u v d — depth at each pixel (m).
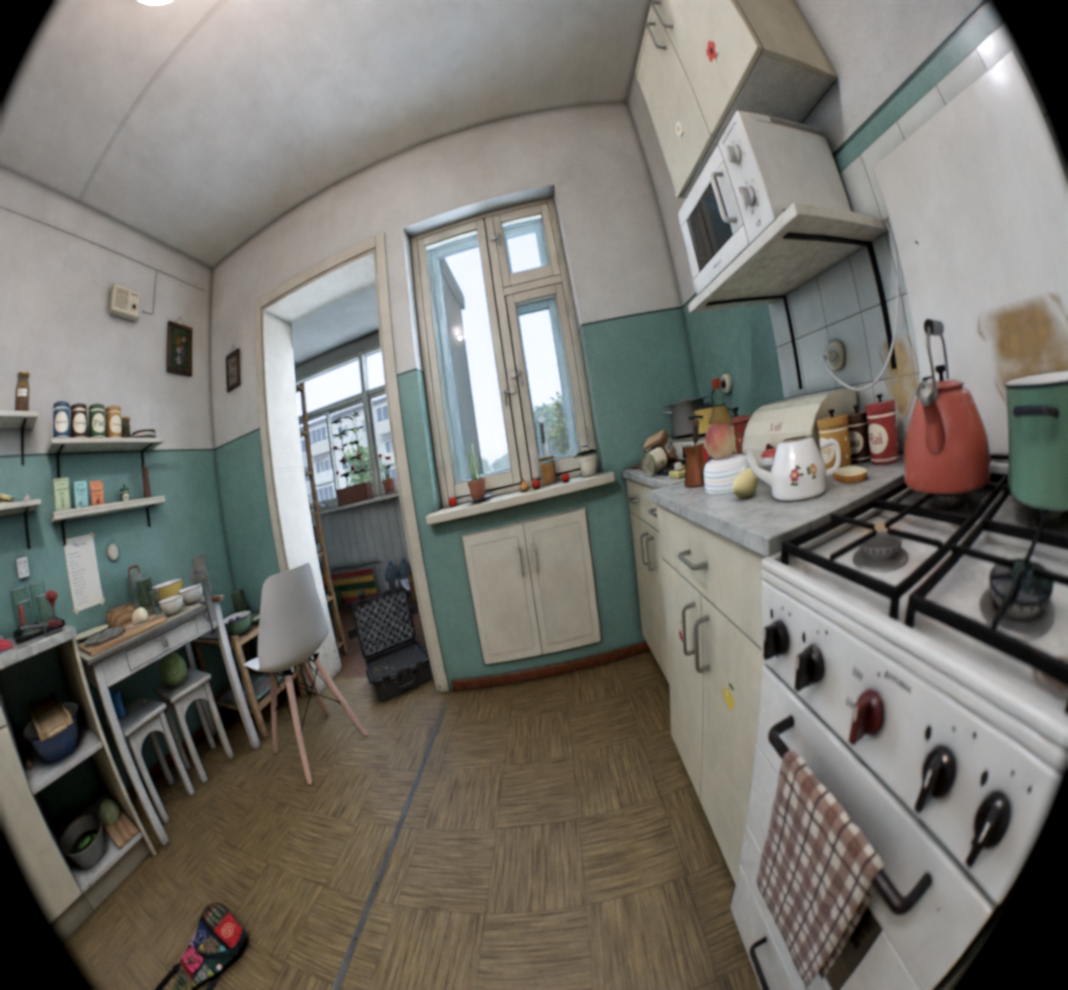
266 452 1.915
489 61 1.363
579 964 0.503
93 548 0.858
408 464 1.872
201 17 0.480
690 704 0.869
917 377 0.446
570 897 0.697
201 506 1.774
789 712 0.364
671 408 1.614
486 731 1.512
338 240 1.857
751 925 0.360
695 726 0.829
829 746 0.267
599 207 1.770
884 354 0.546
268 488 1.921
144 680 1.037
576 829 0.923
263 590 1.230
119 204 0.863
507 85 1.538
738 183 0.628
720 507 0.677
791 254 0.617
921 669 0.146
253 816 0.925
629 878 0.706
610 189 1.762
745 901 0.407
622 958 0.491
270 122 1.191
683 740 0.938
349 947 0.531
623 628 1.836
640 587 1.750
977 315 0.225
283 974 0.376
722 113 0.638
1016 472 0.124
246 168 1.359
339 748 1.443
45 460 0.562
